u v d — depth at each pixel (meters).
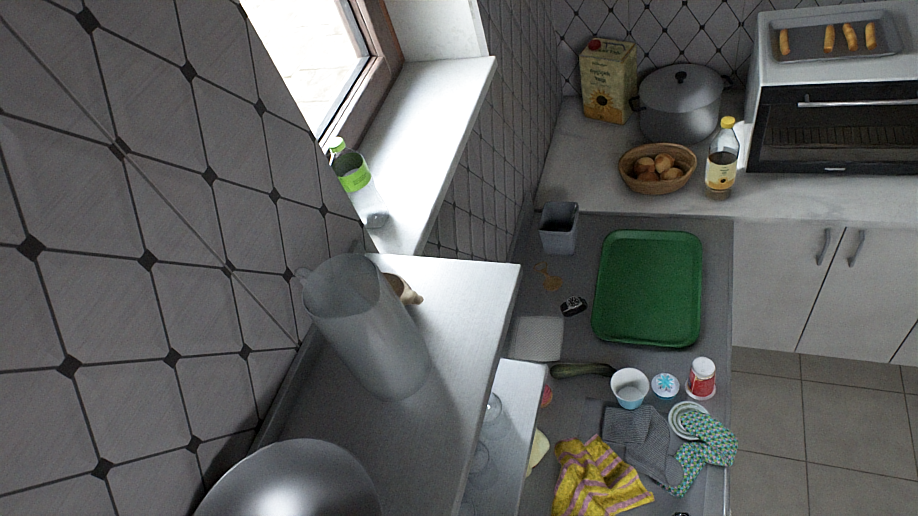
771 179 1.729
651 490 1.279
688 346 1.468
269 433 0.715
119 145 0.511
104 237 0.505
